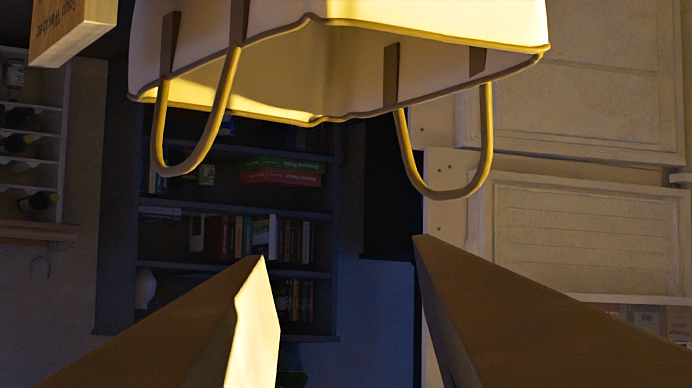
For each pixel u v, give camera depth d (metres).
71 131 5.670
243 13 1.020
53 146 5.422
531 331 0.116
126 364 0.119
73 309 5.536
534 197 2.988
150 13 1.197
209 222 5.847
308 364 6.090
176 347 0.122
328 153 6.015
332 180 5.961
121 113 5.619
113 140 5.644
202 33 1.090
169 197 5.839
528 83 3.050
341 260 6.280
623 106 3.147
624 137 3.132
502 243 2.924
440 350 0.139
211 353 0.124
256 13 1.011
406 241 5.986
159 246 5.773
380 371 6.288
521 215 2.962
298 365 5.789
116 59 5.736
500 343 0.114
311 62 1.313
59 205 5.321
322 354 6.138
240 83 1.271
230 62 1.019
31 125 5.549
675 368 0.104
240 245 5.795
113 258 5.492
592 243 3.047
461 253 0.140
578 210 3.044
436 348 0.144
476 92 3.008
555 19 3.113
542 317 0.119
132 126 5.518
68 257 5.565
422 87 1.195
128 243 5.401
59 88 5.457
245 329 0.137
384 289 6.379
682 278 3.157
